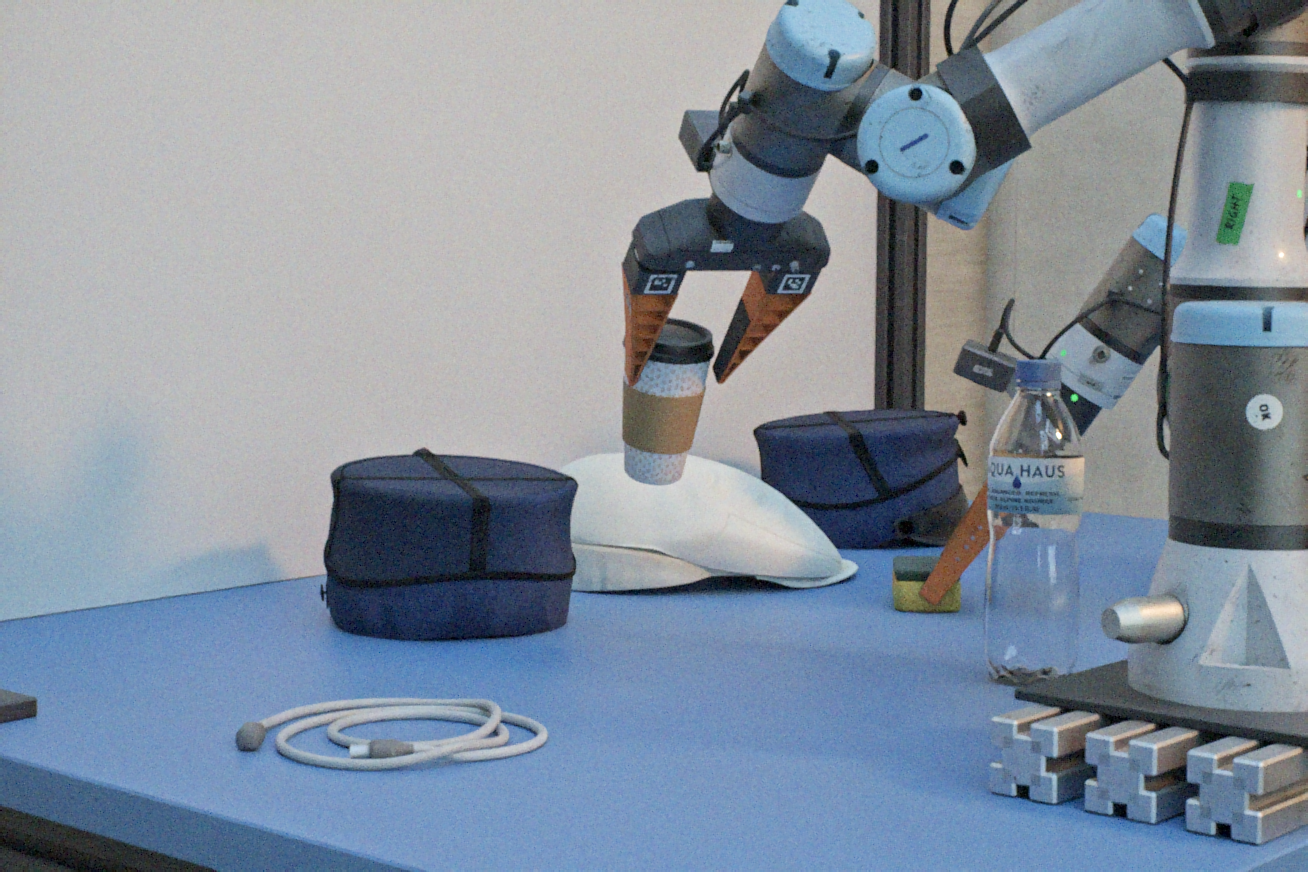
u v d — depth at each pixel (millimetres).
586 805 1170
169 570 1804
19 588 1703
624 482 1843
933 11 2653
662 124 2204
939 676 1507
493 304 2050
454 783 1214
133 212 1757
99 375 1743
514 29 2048
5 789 1273
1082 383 1709
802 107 1360
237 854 1140
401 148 1957
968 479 2768
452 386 2019
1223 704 1187
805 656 1574
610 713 1388
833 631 1670
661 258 1460
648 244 1462
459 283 2018
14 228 1680
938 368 2707
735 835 1114
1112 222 2651
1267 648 1188
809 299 2393
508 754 1271
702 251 1462
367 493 1617
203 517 1825
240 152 1830
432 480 1663
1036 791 1178
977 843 1102
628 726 1353
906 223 2447
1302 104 1313
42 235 1698
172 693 1440
